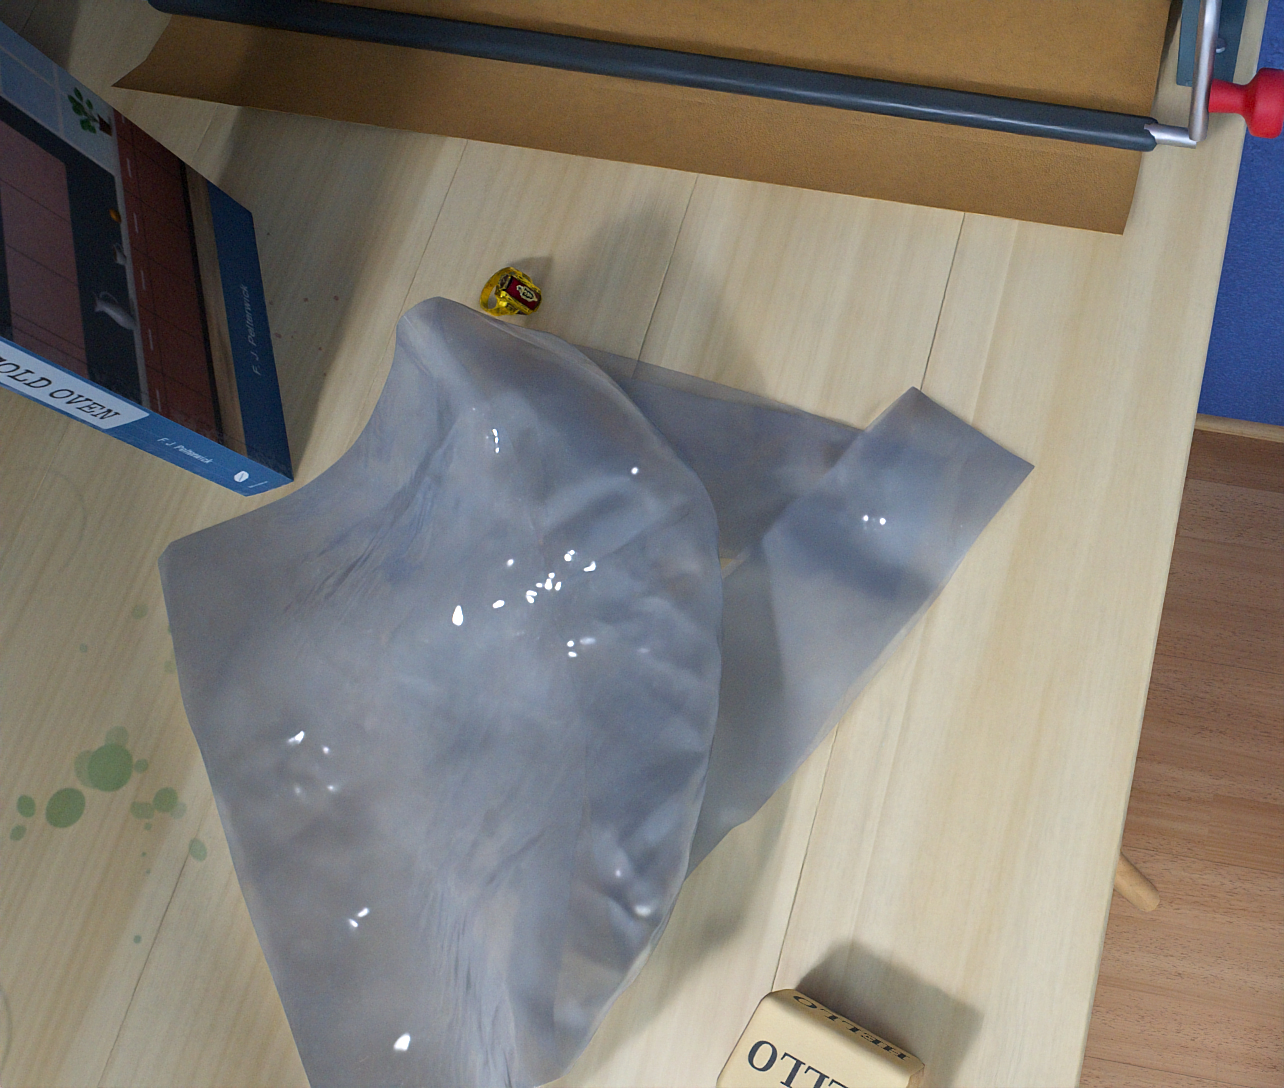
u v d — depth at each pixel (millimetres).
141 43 520
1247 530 1235
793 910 411
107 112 424
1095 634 438
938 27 512
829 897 412
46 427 467
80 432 466
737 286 482
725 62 498
